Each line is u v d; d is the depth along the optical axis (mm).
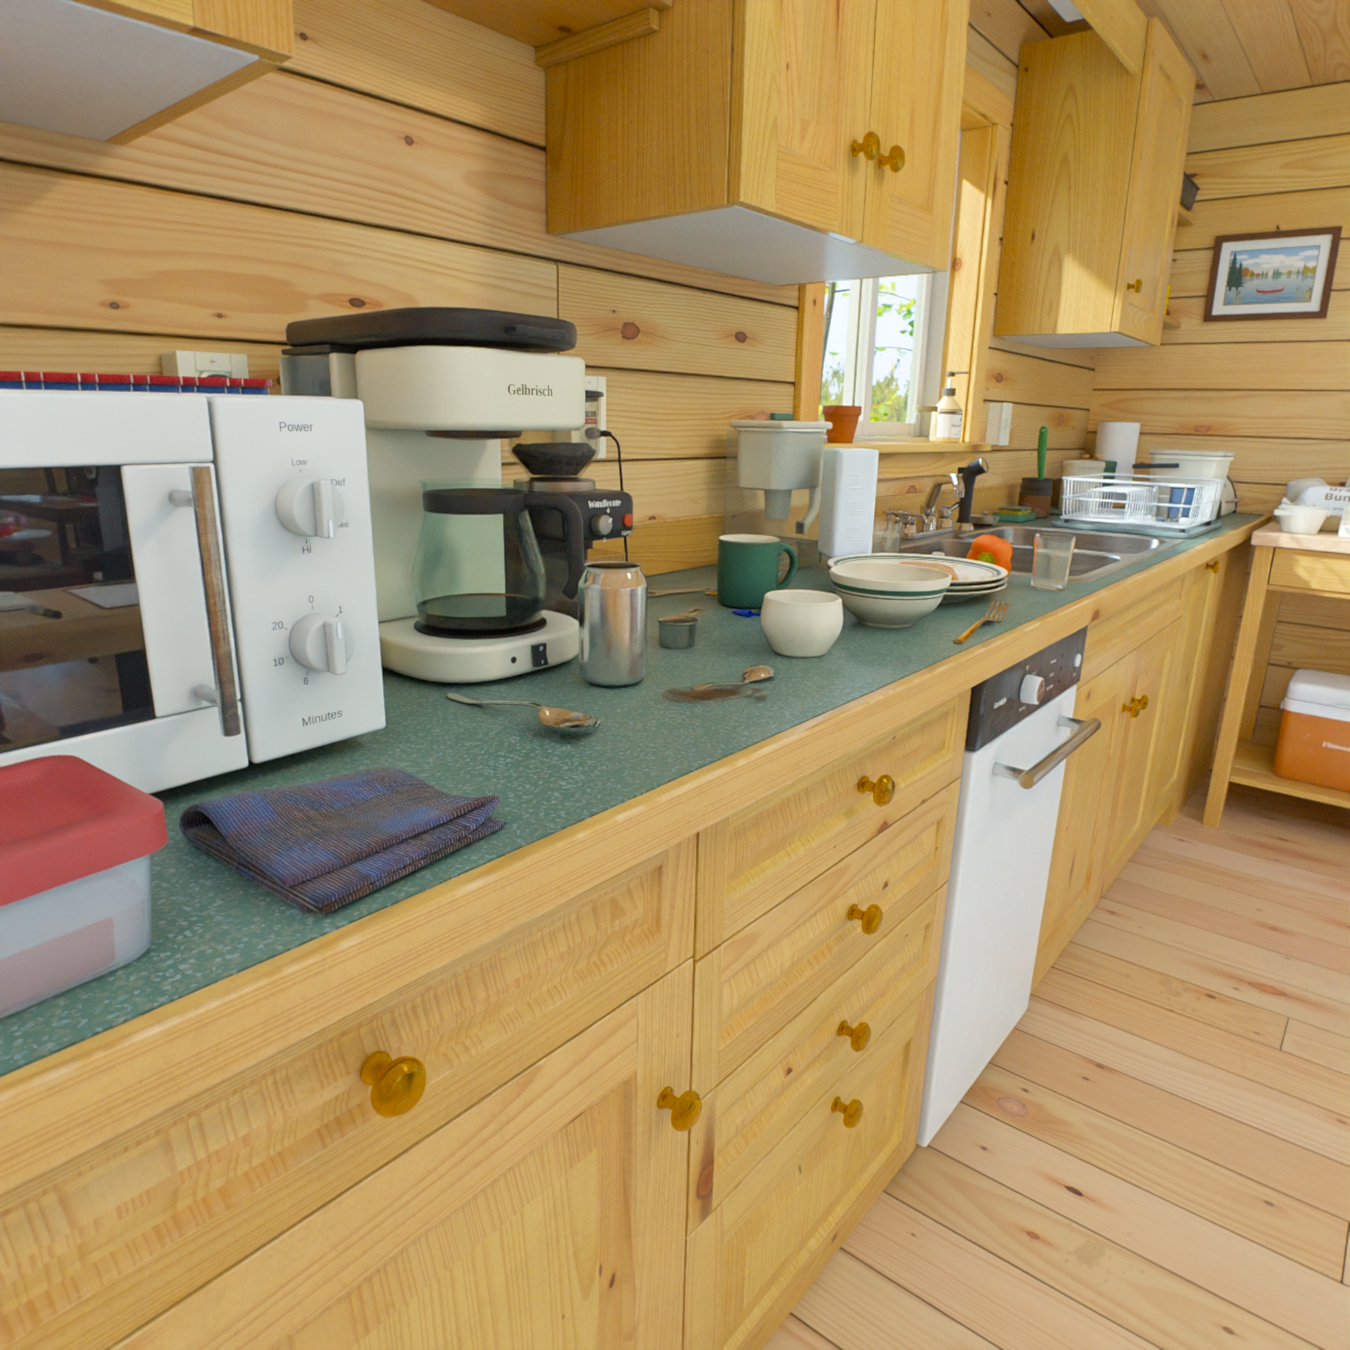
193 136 856
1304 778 2646
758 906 822
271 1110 467
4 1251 377
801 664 954
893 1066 1205
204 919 450
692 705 809
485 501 849
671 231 1176
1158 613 1984
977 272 2264
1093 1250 1292
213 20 570
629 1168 746
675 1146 790
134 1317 425
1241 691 2591
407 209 1044
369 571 653
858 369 2104
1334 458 2760
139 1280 424
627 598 828
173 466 537
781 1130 956
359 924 449
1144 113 2075
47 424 482
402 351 765
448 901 479
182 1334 447
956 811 1185
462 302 1127
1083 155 2174
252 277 926
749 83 983
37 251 779
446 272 1101
